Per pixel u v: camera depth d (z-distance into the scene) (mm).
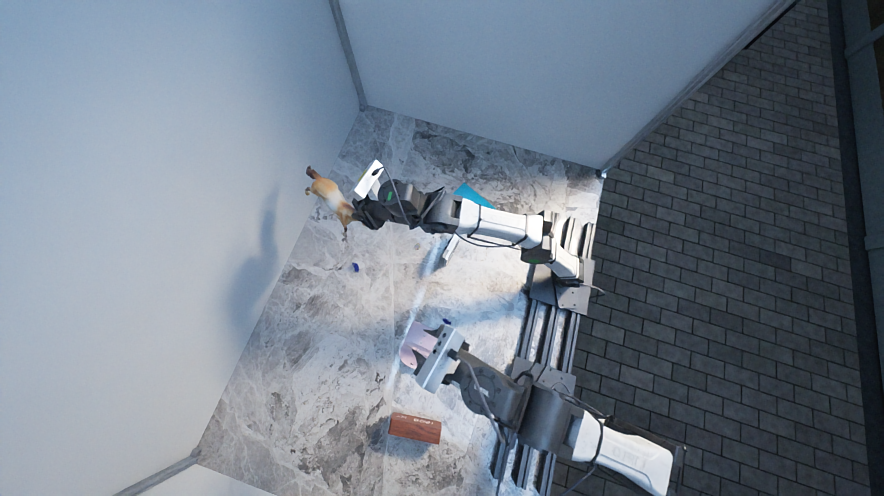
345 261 1024
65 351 473
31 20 343
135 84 457
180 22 490
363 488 833
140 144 488
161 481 735
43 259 415
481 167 1141
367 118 1199
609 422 540
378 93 1135
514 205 1097
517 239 617
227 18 565
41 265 415
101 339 520
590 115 929
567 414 387
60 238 426
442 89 1018
